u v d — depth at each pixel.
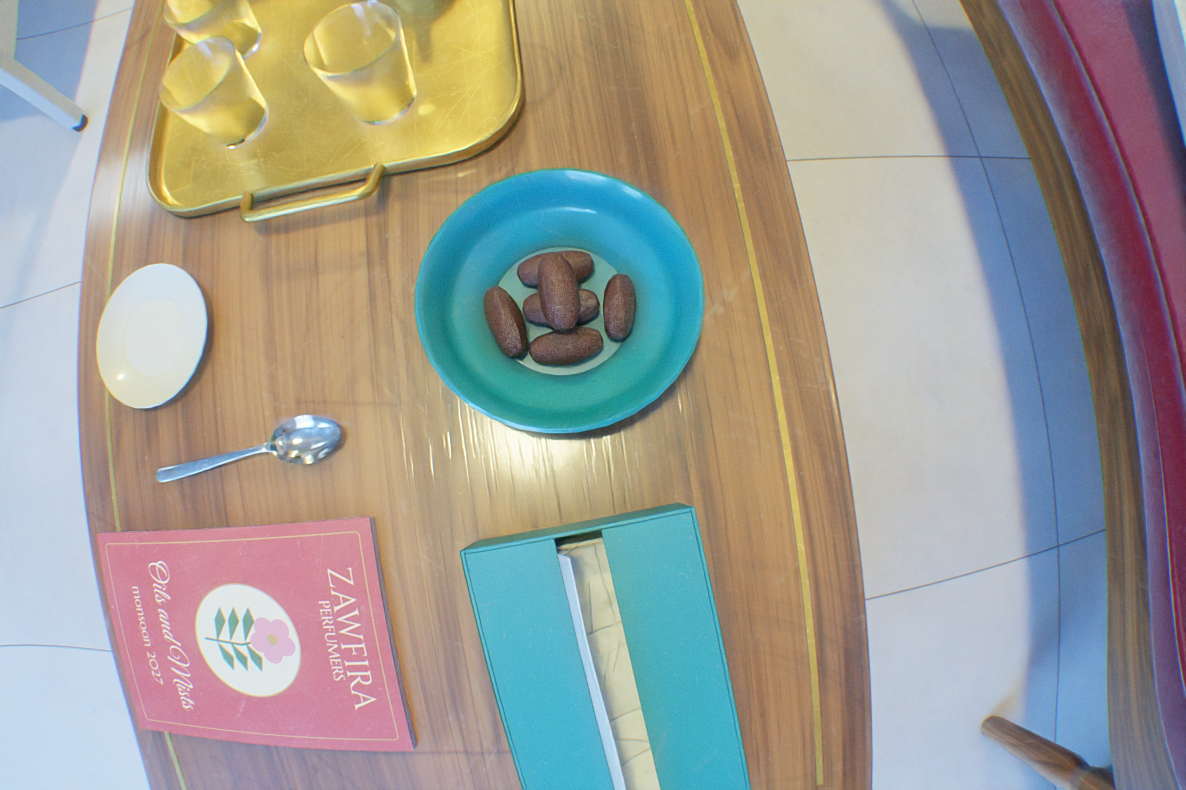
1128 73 0.434
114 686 0.789
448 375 0.356
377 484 0.390
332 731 0.361
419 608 0.380
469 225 0.378
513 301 0.384
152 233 0.413
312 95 0.422
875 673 0.799
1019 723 0.781
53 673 0.789
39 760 0.769
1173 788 0.440
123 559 0.374
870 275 0.870
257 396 0.397
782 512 0.387
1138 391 0.461
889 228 0.879
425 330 0.359
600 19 0.432
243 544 0.376
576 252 0.389
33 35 0.952
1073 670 0.790
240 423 0.395
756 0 0.932
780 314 0.403
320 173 0.414
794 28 0.924
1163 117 0.428
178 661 0.365
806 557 0.384
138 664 0.364
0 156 0.915
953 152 0.897
